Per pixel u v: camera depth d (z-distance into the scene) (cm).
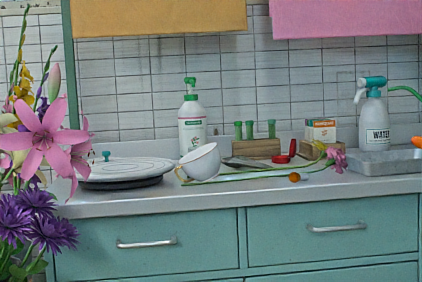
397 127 160.1
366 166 114.1
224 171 131.7
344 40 159.8
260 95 159.2
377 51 161.2
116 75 154.5
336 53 160.0
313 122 142.7
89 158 152.1
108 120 155.6
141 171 115.8
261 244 112.2
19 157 109.2
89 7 134.9
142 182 115.6
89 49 152.9
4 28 149.9
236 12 138.7
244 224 111.3
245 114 159.4
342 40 159.8
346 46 160.1
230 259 111.9
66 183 126.7
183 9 137.3
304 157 143.6
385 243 114.9
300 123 161.3
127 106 155.7
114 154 152.7
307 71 159.8
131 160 132.7
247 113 159.4
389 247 115.1
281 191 108.9
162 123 157.3
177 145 154.2
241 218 111.1
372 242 114.6
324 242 113.5
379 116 146.1
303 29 141.5
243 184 114.7
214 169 115.8
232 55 157.1
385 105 163.3
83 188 119.5
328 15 141.7
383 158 127.2
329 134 143.5
